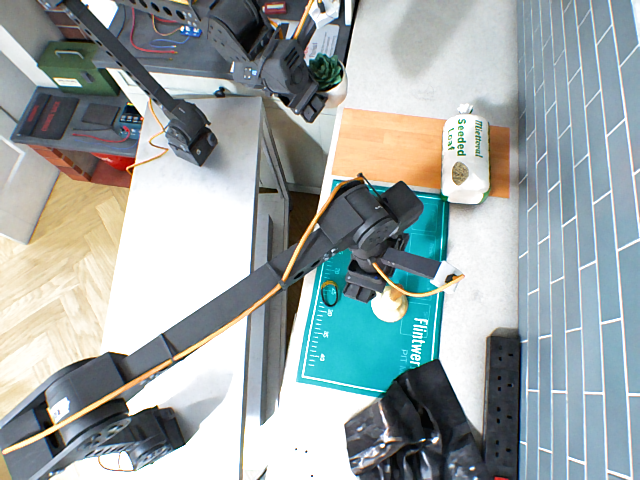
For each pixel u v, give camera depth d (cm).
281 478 76.2
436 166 99.0
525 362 78.5
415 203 55.0
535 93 93.7
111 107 167.5
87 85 165.6
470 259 90.5
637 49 55.6
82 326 178.1
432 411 76.9
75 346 175.1
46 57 158.4
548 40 89.5
